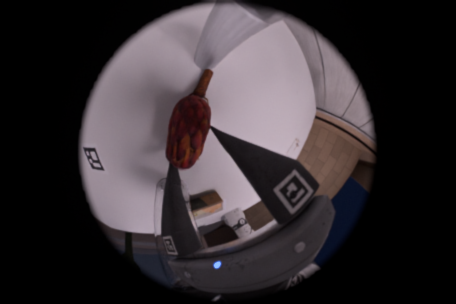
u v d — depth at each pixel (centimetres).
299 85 18.9
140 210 13.5
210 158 17.3
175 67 6.2
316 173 99.2
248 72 10.9
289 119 25.6
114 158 6.0
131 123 6.6
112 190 6.2
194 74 8.1
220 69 9.1
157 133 9.8
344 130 36.8
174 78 7.1
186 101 6.8
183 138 7.2
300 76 16.6
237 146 6.4
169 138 7.5
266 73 12.2
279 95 17.1
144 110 7.1
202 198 22.5
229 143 7.0
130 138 7.3
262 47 8.0
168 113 9.3
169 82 7.1
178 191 7.6
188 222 5.6
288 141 35.0
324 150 87.3
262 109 17.1
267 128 21.4
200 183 19.9
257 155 5.3
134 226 14.4
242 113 15.3
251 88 13.1
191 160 8.9
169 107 9.0
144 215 15.2
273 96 16.4
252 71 11.0
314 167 104.5
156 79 5.9
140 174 10.5
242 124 16.7
